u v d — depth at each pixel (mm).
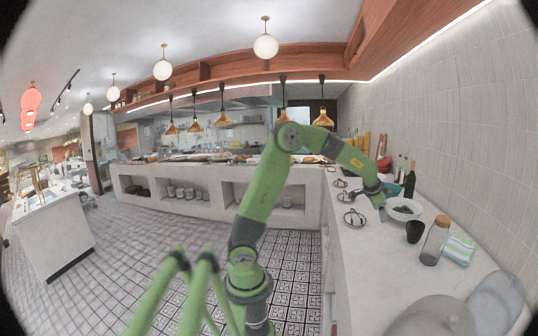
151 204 2938
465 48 450
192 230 2410
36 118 1521
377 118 2220
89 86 1834
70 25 427
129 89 2772
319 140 424
